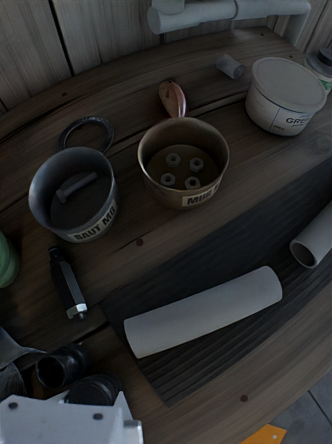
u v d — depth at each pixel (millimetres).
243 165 338
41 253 266
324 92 313
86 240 269
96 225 251
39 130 324
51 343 234
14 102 332
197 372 242
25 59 282
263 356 259
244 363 254
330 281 294
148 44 412
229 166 335
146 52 407
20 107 336
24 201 284
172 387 234
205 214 308
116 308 255
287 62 330
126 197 303
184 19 315
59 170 273
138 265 278
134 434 122
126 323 222
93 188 299
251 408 237
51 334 238
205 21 349
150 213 300
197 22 335
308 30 596
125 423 127
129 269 275
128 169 316
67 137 324
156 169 318
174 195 267
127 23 342
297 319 277
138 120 346
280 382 250
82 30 305
